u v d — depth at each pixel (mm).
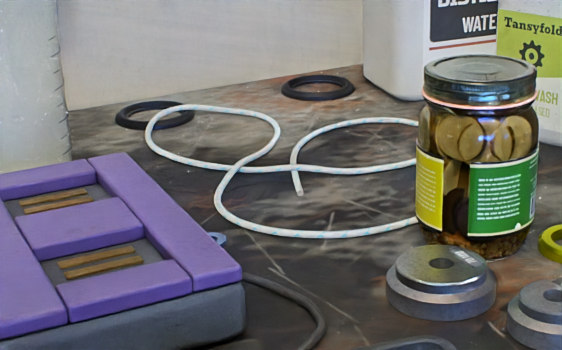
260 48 1232
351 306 651
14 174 739
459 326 625
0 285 578
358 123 978
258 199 818
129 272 590
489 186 666
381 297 661
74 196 725
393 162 886
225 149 927
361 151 914
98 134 974
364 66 1096
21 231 650
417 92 1031
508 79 650
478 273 639
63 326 558
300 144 919
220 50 1209
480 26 1030
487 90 644
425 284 630
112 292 567
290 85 1096
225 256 606
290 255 722
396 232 753
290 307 652
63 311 553
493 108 648
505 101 649
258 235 754
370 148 920
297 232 744
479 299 632
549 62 885
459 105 653
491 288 641
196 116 1017
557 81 885
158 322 579
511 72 666
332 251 726
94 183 746
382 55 1047
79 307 556
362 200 810
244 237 752
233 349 606
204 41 1196
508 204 674
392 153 907
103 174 736
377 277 688
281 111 1026
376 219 776
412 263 654
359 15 1278
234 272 593
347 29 1277
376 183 843
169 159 906
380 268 700
